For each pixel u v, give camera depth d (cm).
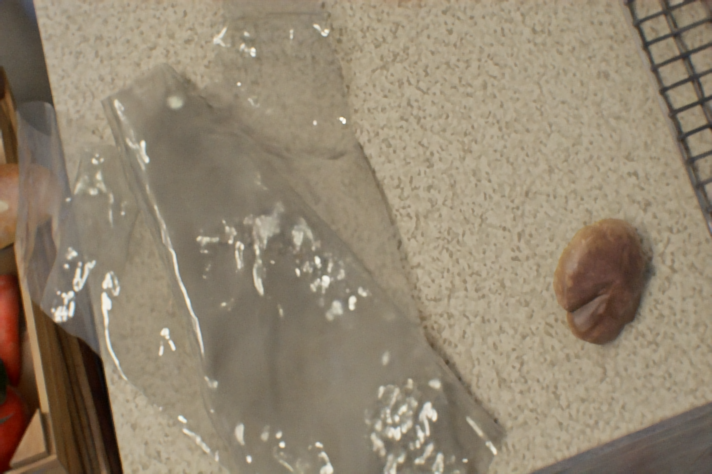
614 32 72.2
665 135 70.2
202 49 71.1
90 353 139.4
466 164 69.3
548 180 69.1
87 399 106.4
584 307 64.4
